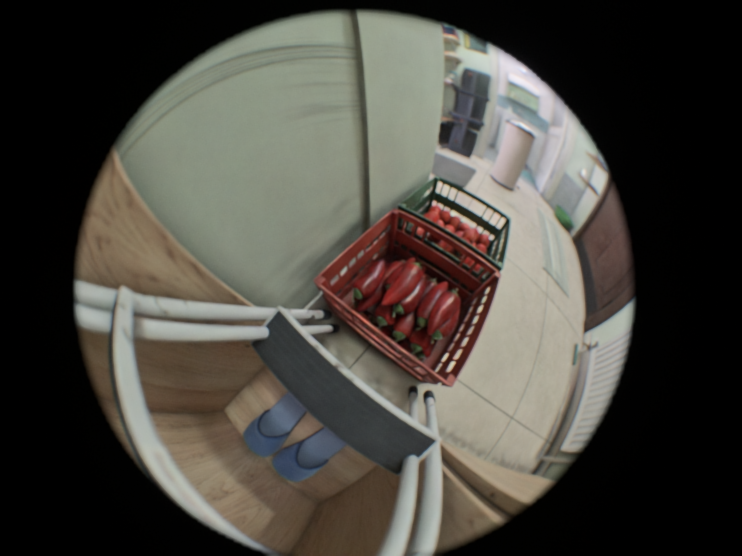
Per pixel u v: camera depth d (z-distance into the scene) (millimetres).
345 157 264
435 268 553
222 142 106
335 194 312
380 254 581
